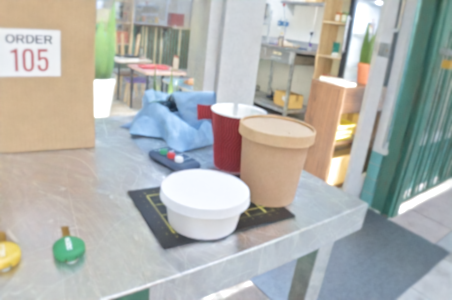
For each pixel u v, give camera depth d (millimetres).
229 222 370
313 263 517
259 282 1422
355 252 1694
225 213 350
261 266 385
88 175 483
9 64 475
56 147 551
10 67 477
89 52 527
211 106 578
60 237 340
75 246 312
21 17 462
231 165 548
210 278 340
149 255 334
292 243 407
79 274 294
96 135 645
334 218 449
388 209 2097
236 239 379
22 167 478
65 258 301
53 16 483
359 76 2229
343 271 1538
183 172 420
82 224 368
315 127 2140
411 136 1892
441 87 2055
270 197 446
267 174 434
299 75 4409
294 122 491
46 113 526
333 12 3687
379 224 1989
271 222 418
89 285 283
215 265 338
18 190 415
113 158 551
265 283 1420
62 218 373
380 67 1898
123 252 333
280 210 446
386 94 2003
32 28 475
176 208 351
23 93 499
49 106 525
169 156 542
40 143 536
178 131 624
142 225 383
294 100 4024
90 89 548
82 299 267
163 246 346
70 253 303
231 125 520
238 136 525
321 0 3901
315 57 4002
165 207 421
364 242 1790
